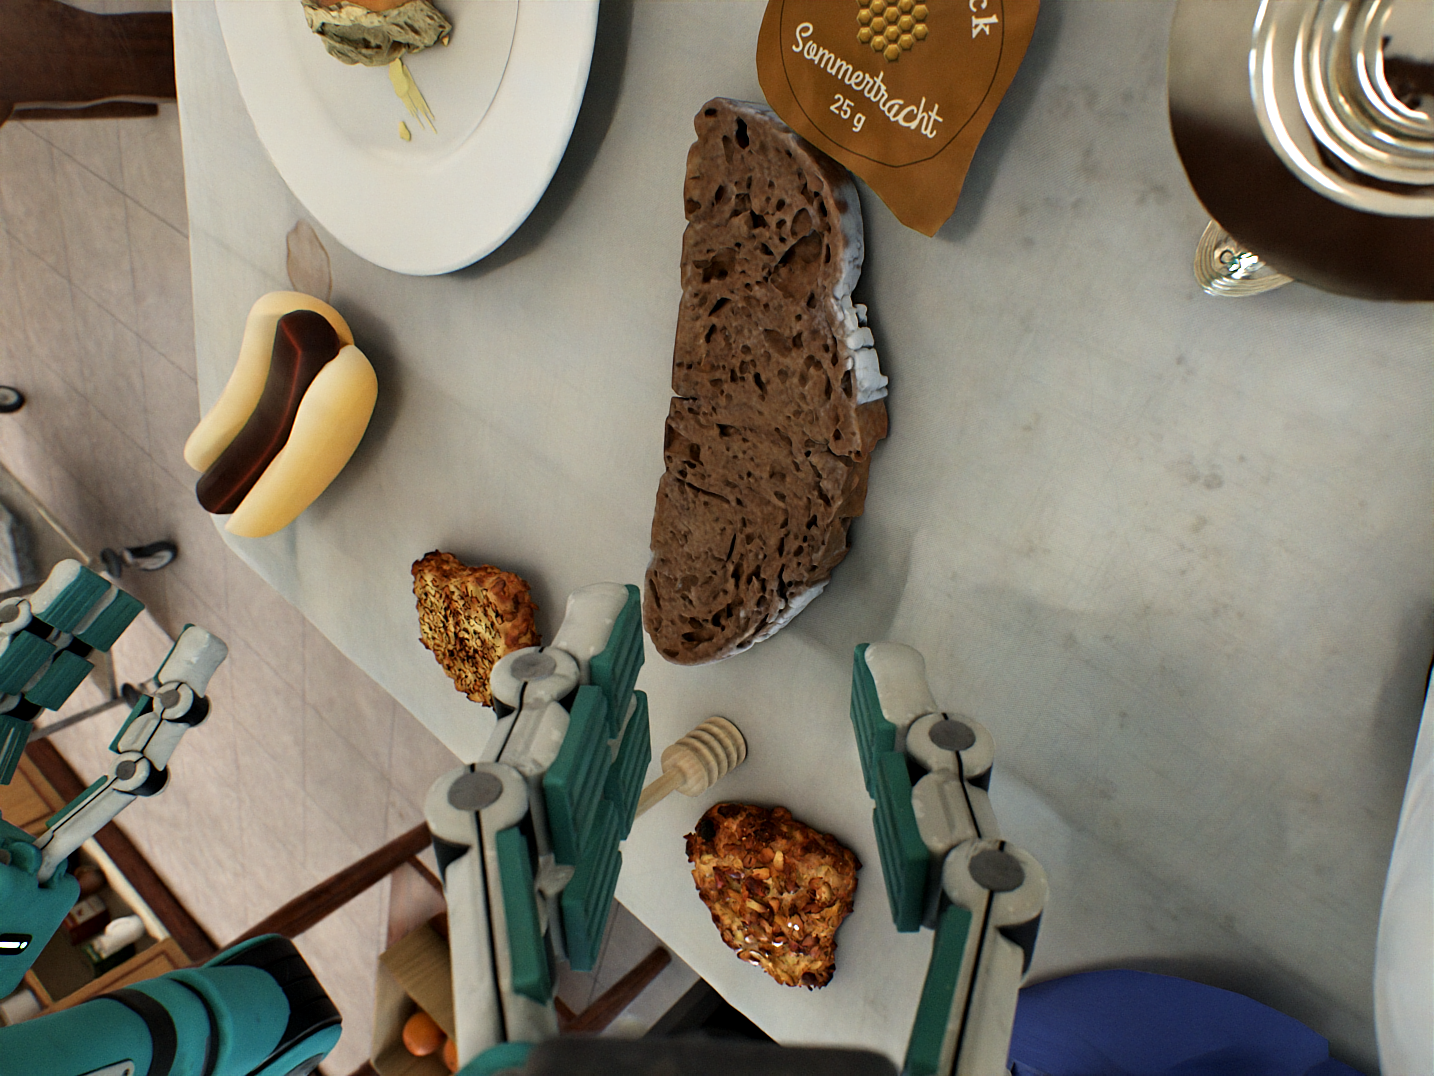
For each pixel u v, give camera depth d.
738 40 0.267
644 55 0.287
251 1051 0.554
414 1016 1.899
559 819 0.149
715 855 0.360
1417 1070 0.116
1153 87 0.210
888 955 0.349
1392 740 0.225
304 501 0.446
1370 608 0.218
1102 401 0.239
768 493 0.296
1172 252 0.219
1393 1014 0.125
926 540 0.282
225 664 2.604
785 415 0.282
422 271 0.349
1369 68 0.129
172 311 2.129
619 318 0.327
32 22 0.649
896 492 0.283
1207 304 0.218
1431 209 0.121
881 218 0.259
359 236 0.366
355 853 2.488
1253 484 0.225
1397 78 0.128
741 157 0.260
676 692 0.372
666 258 0.307
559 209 0.327
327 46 0.326
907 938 0.340
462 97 0.326
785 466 0.289
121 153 2.036
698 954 0.419
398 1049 1.998
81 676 0.416
